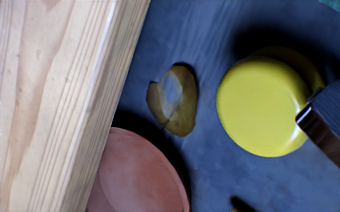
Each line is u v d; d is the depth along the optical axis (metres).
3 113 0.326
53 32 0.287
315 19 0.336
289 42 0.349
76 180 0.324
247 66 0.326
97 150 0.325
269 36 0.355
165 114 0.414
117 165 0.448
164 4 0.387
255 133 0.336
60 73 0.293
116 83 0.301
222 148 0.399
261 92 0.325
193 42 0.385
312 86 0.332
